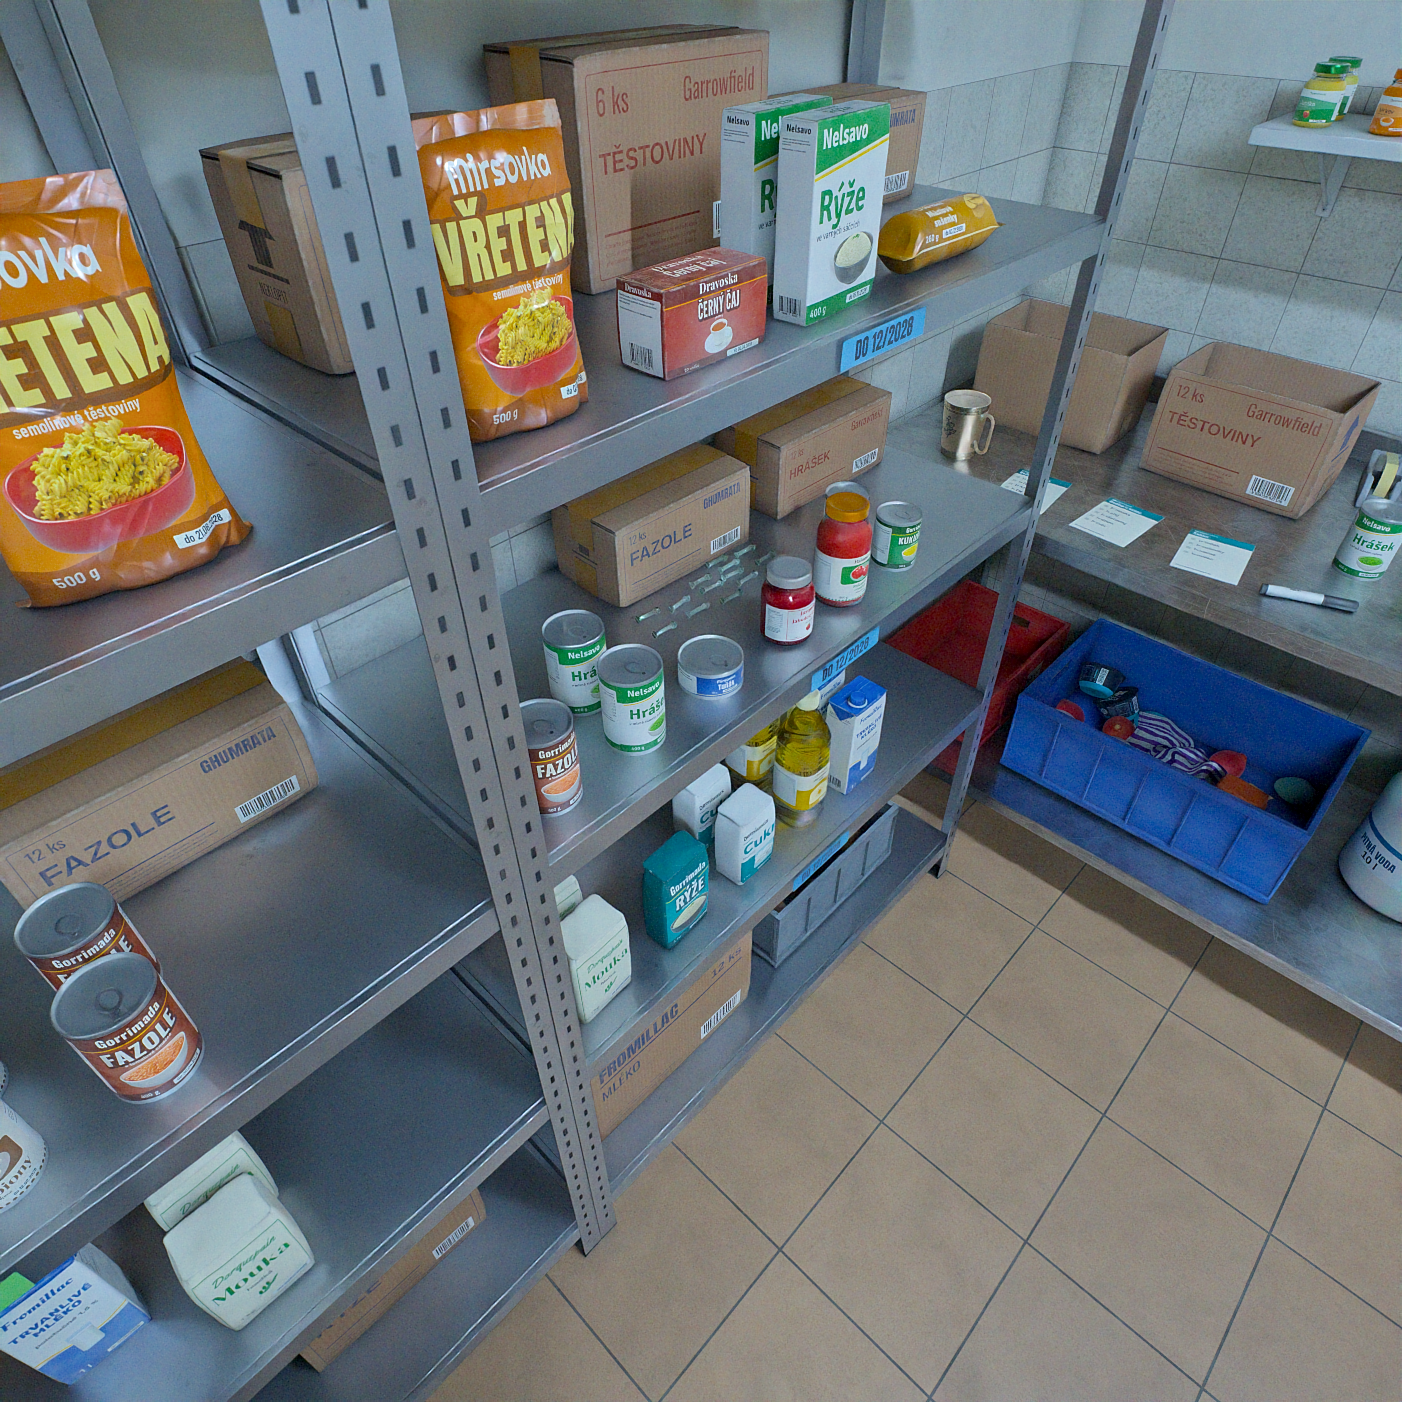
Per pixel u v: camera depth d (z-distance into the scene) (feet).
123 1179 2.357
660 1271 5.040
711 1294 4.954
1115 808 6.506
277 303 2.736
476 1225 4.828
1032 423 6.204
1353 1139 5.549
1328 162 5.387
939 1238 5.154
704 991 5.262
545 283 2.244
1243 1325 4.826
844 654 4.042
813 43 4.326
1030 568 8.135
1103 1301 4.914
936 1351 4.750
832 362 3.008
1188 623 7.362
